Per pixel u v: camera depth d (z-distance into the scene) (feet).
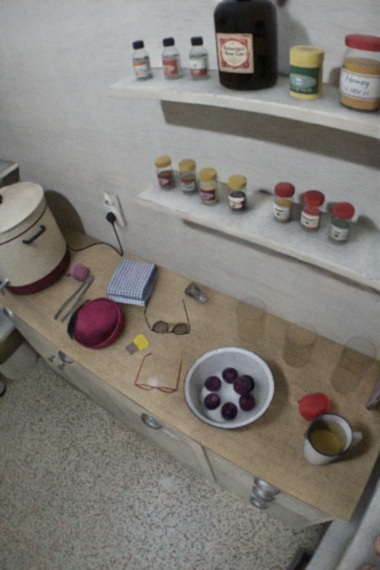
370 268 2.122
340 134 2.038
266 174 2.631
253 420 2.863
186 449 3.793
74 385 6.522
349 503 2.506
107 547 4.727
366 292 2.850
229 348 3.368
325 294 3.182
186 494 5.225
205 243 3.717
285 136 2.291
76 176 4.243
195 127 2.682
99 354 3.811
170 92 1.943
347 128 1.508
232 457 2.931
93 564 4.545
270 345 3.637
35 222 3.947
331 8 1.490
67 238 5.249
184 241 3.912
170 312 4.080
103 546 4.740
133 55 2.451
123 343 3.872
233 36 1.544
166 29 2.132
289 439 2.967
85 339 3.686
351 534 3.355
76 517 5.079
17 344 7.231
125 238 4.639
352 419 2.991
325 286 3.110
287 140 2.305
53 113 3.563
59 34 2.644
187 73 2.167
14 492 5.397
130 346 3.828
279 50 1.850
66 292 4.494
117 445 5.900
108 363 3.723
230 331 3.813
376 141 1.921
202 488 5.264
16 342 7.193
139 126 3.015
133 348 3.807
